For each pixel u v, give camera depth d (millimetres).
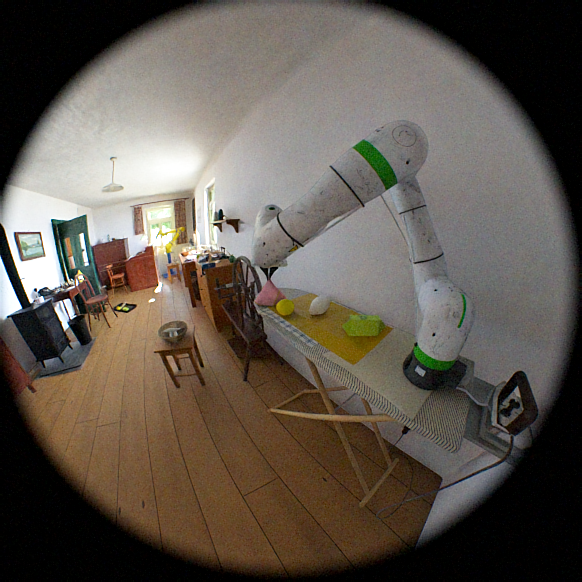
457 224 403
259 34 362
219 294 1665
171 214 4441
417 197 380
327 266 980
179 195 4357
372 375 408
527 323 228
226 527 322
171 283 3775
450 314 269
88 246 1843
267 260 471
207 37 333
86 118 511
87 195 1918
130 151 1268
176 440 743
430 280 406
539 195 156
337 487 524
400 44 240
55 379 756
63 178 1029
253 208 1537
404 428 589
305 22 300
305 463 693
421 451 536
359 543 244
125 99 544
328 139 734
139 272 3318
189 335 1233
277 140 1054
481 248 346
